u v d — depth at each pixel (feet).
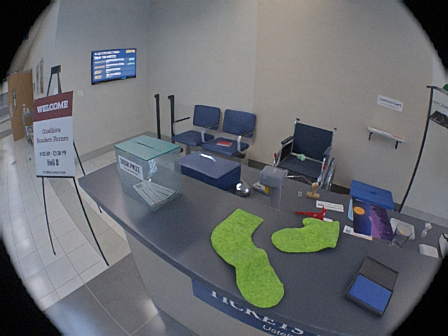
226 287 1.171
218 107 10.726
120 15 9.360
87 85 9.457
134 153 1.705
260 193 3.222
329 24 6.461
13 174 8.233
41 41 9.071
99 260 4.881
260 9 7.701
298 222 1.767
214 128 10.731
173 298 3.034
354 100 7.100
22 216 5.479
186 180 2.363
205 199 2.053
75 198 7.372
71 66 8.151
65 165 4.038
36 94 12.775
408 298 0.823
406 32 4.623
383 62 5.815
